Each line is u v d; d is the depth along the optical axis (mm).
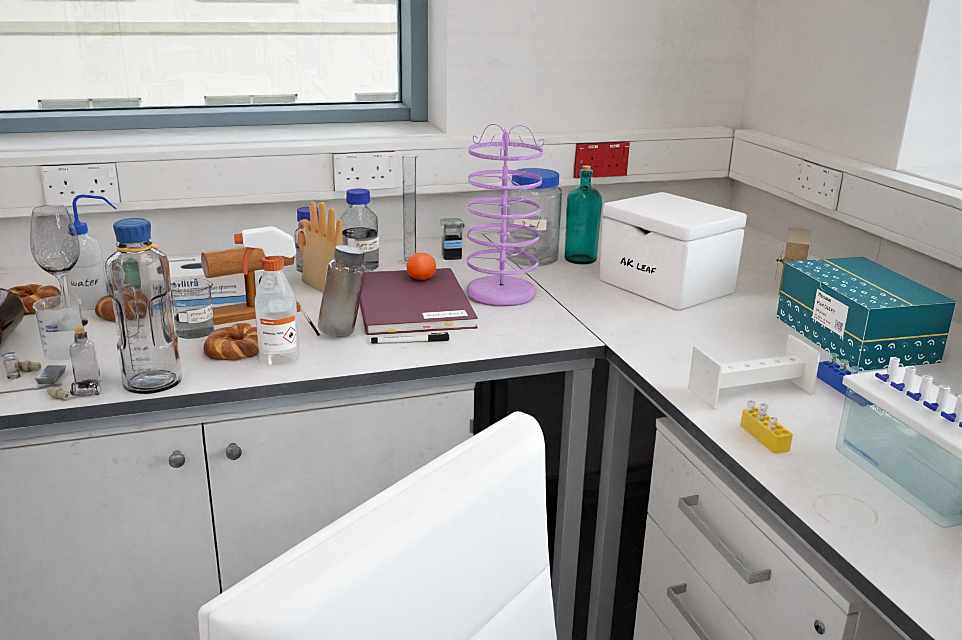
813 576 1143
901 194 1793
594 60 2196
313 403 1523
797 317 1691
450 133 2147
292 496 1580
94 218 1959
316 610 680
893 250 1907
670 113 2317
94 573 1511
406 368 1500
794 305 1698
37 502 1432
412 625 775
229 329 1554
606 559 1809
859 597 1090
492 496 849
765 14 2250
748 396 1428
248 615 654
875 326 1502
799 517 1112
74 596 1515
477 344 1601
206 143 1976
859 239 2003
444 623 815
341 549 729
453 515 805
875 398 1178
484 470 853
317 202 2105
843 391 1441
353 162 2028
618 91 2247
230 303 1766
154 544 1527
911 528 1095
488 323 1697
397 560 748
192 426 1470
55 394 1359
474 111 2146
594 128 2264
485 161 2140
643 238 1810
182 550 1549
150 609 1572
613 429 1691
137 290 1320
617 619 2219
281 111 2200
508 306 1785
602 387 2575
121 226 1305
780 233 2278
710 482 1371
